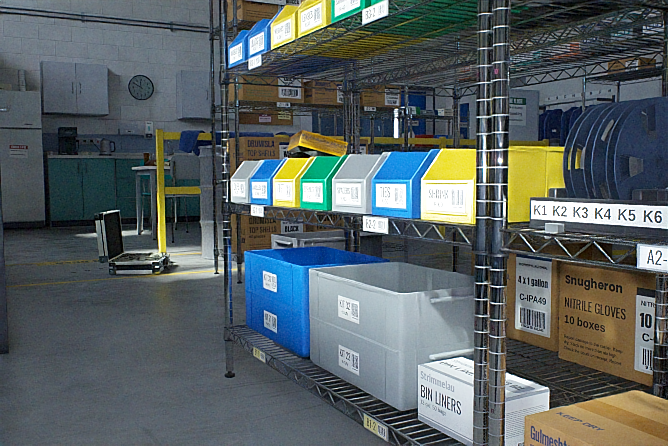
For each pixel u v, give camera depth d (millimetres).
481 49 994
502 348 996
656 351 1242
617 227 842
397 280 1818
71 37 8871
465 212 1069
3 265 2409
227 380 2077
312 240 2286
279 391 1968
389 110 4357
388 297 1362
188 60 9628
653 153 889
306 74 2118
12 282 4039
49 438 1627
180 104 9393
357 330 1480
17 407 1847
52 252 5625
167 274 4312
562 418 976
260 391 1969
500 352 996
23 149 8083
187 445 1579
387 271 1802
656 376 1244
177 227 8260
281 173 1766
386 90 4366
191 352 2410
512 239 955
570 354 1688
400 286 1812
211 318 2981
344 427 1684
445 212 1114
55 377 2121
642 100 891
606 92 8826
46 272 4451
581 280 1647
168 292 3654
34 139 8133
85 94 8699
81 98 8679
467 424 1170
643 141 878
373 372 1426
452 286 1615
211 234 5041
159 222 5448
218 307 3229
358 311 1471
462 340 1404
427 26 1442
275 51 1721
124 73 9221
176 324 2866
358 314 1472
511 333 1924
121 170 8720
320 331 1641
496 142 974
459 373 1233
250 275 2046
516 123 7295
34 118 8118
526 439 986
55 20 8766
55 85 8522
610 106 915
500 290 989
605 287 1584
